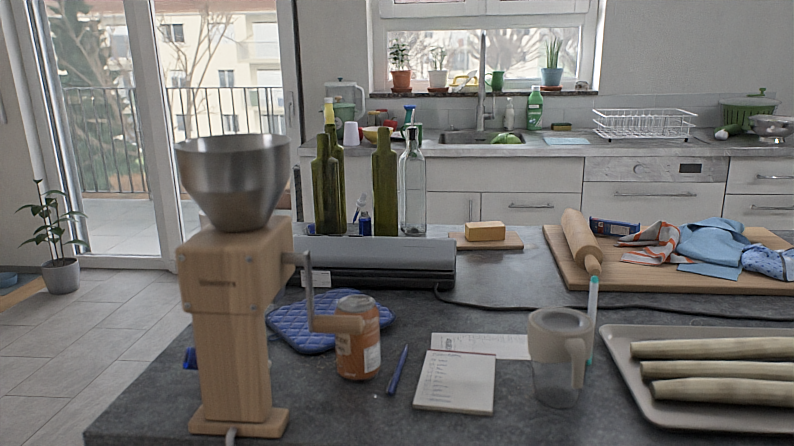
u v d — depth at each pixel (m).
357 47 3.200
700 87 3.064
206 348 0.727
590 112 3.153
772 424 0.762
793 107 3.044
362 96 3.171
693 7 2.961
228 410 0.750
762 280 1.154
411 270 1.170
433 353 0.930
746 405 0.800
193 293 0.704
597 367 0.897
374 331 0.850
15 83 3.489
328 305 1.082
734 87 3.047
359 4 3.135
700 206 2.668
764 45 2.976
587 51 3.233
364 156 2.777
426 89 3.389
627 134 2.898
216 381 0.739
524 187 2.733
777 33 2.954
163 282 3.640
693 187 2.647
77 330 3.057
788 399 0.781
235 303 0.702
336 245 1.226
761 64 3.002
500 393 0.836
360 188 2.825
